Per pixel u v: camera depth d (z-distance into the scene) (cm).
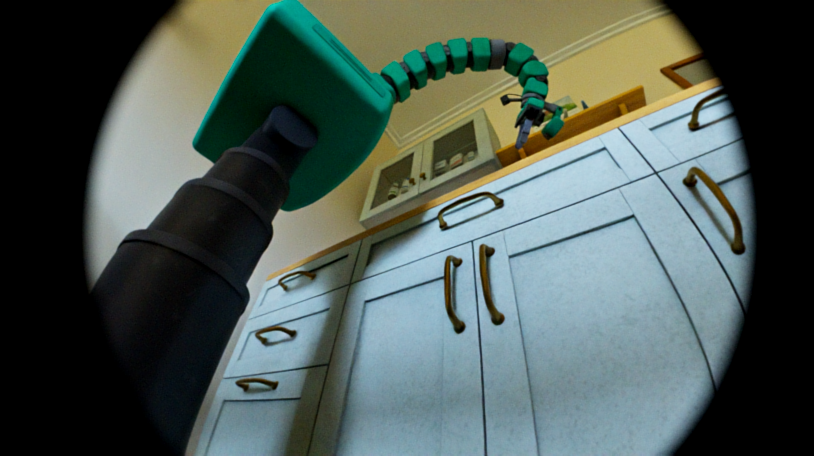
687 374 26.0
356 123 52.4
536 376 35.4
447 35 186.2
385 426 42.3
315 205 138.8
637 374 29.1
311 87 48.0
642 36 152.3
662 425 24.7
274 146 46.7
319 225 136.5
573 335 35.9
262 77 46.9
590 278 39.2
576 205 47.0
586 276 39.7
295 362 62.6
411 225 70.4
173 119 90.6
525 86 87.1
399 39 189.9
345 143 55.5
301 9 44.3
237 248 33.6
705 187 35.6
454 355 42.8
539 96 84.2
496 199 56.9
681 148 41.4
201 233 30.5
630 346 31.3
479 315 44.7
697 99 44.5
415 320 52.3
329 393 51.5
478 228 56.7
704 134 40.8
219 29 119.1
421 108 224.6
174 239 27.4
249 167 40.3
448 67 89.1
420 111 226.4
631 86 132.1
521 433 31.5
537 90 84.3
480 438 33.6
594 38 175.3
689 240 33.3
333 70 45.9
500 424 33.4
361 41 191.9
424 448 37.1
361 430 44.0
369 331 57.1
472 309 46.1
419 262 60.3
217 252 31.1
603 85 145.0
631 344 31.3
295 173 61.4
